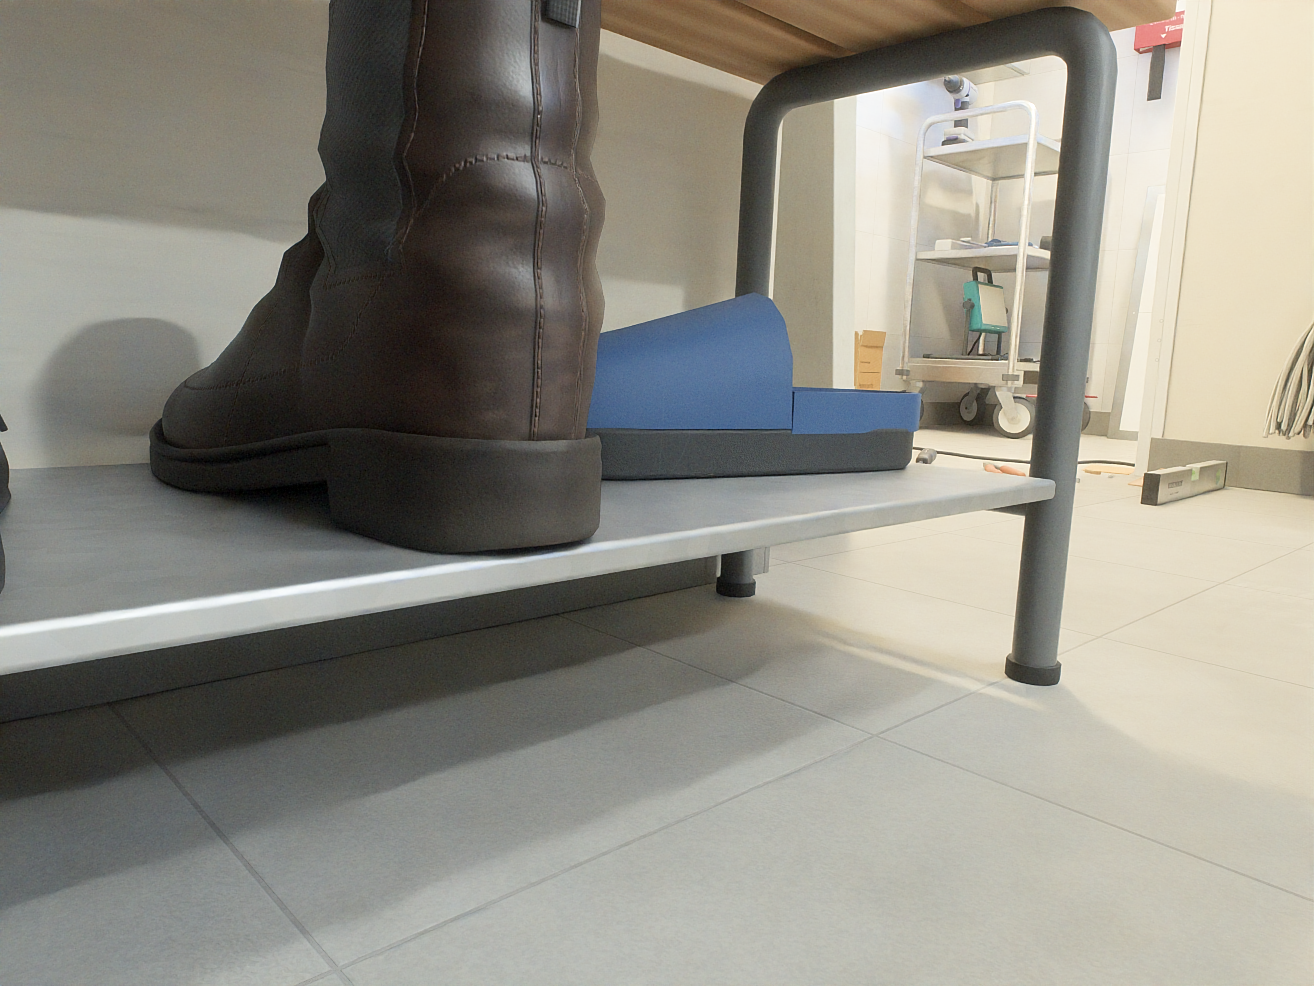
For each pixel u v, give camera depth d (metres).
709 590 0.793
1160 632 0.721
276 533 0.312
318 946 0.303
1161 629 0.729
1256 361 1.697
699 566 0.801
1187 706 0.560
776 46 0.661
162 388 0.500
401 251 0.286
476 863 0.356
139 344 0.490
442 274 0.281
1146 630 0.725
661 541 0.339
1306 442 1.648
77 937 0.302
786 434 0.524
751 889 0.347
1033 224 3.167
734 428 0.504
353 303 0.310
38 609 0.215
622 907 0.332
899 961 0.308
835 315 1.011
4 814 0.376
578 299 0.294
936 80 2.989
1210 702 0.568
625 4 0.594
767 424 0.516
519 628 0.661
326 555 0.283
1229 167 1.708
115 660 0.494
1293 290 1.648
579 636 0.648
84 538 0.292
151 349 0.494
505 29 0.272
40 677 0.471
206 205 0.504
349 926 0.314
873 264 2.881
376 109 0.288
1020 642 0.593
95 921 0.311
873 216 2.849
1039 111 3.127
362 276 0.308
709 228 0.768
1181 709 0.554
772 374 0.516
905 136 2.911
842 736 0.493
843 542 1.032
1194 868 0.374
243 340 0.369
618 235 0.703
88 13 0.455
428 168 0.278
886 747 0.482
